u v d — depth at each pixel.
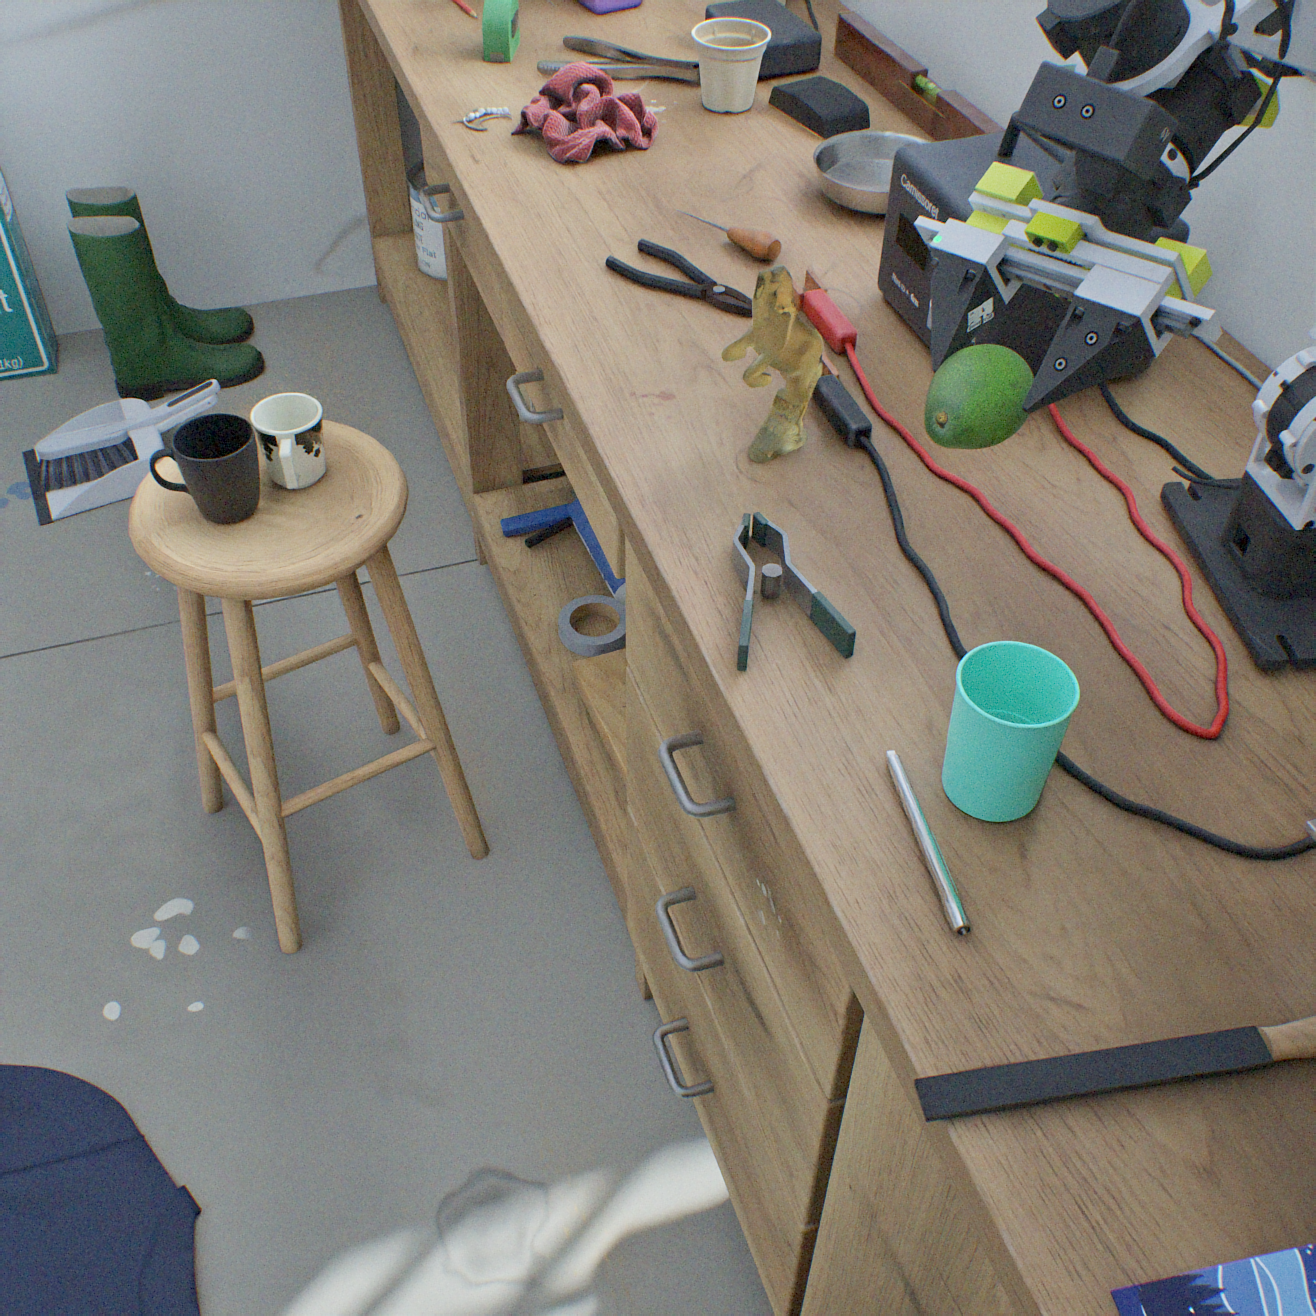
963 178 1.249
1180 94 0.779
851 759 0.962
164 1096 1.751
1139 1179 0.749
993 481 1.186
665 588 1.100
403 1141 1.710
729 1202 1.657
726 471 1.195
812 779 0.949
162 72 2.732
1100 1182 0.748
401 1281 1.590
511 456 2.341
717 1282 1.591
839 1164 1.069
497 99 1.738
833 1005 0.997
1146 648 1.042
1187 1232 0.729
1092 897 0.880
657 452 1.214
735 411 1.259
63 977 1.873
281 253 3.054
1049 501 1.167
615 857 1.822
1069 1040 0.808
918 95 1.669
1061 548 1.124
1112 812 0.929
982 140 1.305
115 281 2.647
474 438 2.293
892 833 0.916
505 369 2.223
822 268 1.442
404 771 2.135
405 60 1.824
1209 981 0.837
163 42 2.697
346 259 3.111
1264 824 0.923
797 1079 1.131
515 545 2.271
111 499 2.589
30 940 1.915
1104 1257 0.719
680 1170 1.685
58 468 2.600
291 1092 1.756
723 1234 1.630
